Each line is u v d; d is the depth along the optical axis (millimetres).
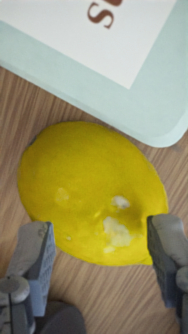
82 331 253
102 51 113
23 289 119
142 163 172
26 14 114
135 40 109
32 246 140
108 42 112
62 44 115
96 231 162
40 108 207
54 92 125
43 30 115
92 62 116
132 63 113
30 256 134
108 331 284
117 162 164
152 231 146
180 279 119
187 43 107
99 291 266
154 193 172
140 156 175
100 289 264
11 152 226
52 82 123
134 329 276
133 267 247
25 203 173
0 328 110
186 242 138
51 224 155
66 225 163
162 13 104
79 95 123
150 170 176
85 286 267
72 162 160
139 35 109
